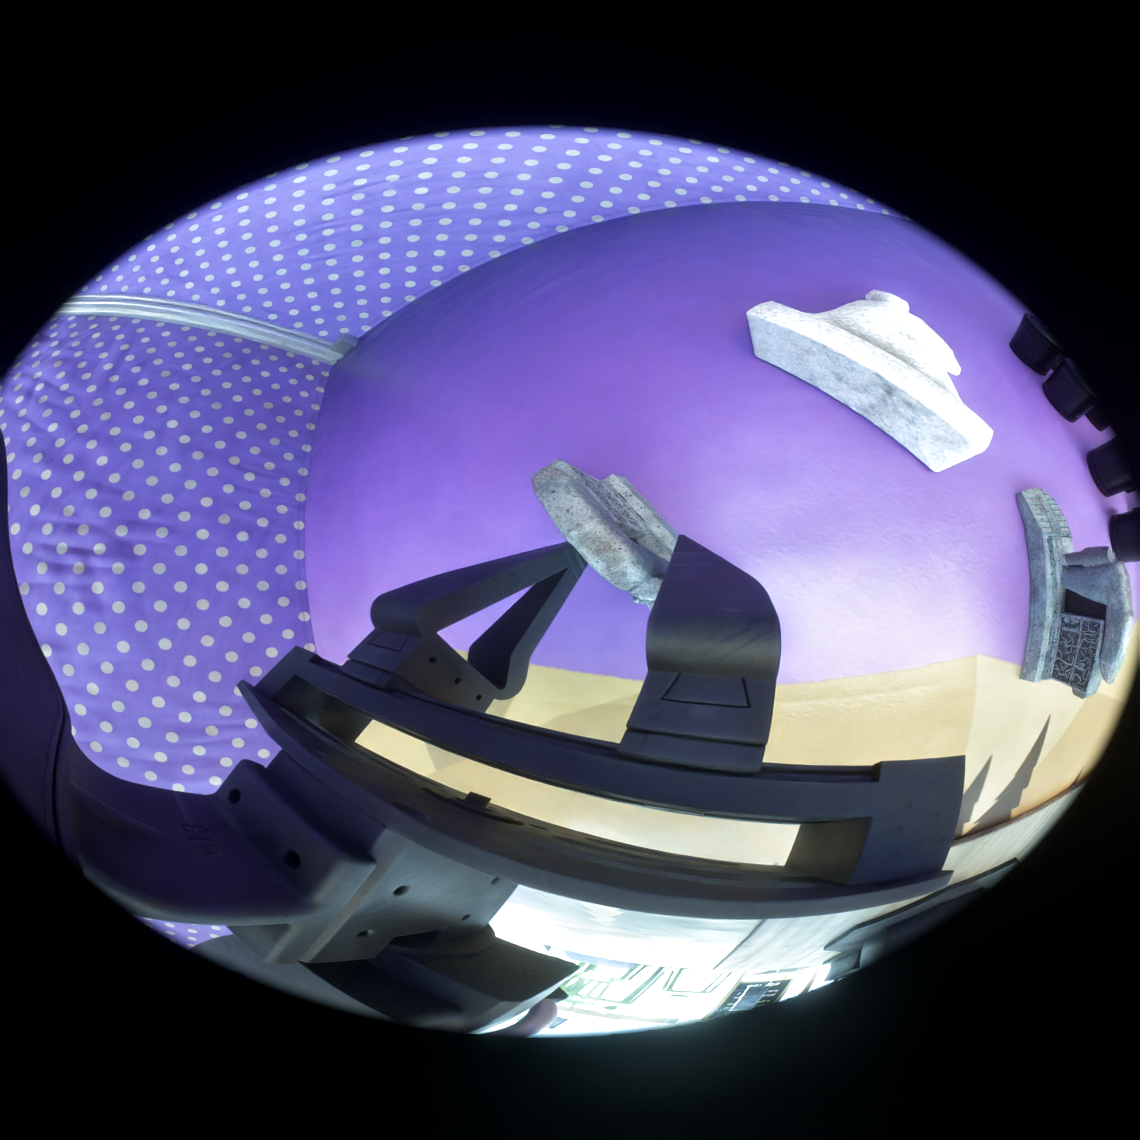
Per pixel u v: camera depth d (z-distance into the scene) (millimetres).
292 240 97
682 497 151
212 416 236
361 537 277
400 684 71
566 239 171
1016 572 66
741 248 100
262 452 296
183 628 216
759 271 103
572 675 180
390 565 255
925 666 93
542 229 166
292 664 85
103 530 152
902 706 97
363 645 81
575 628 179
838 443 112
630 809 160
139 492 182
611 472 168
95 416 112
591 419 172
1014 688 59
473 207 115
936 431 68
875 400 85
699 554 85
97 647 137
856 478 110
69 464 104
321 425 345
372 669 73
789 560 129
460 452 220
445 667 83
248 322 211
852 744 107
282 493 320
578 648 178
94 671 128
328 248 136
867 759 101
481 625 210
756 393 128
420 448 241
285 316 239
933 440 74
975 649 79
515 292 200
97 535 146
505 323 204
